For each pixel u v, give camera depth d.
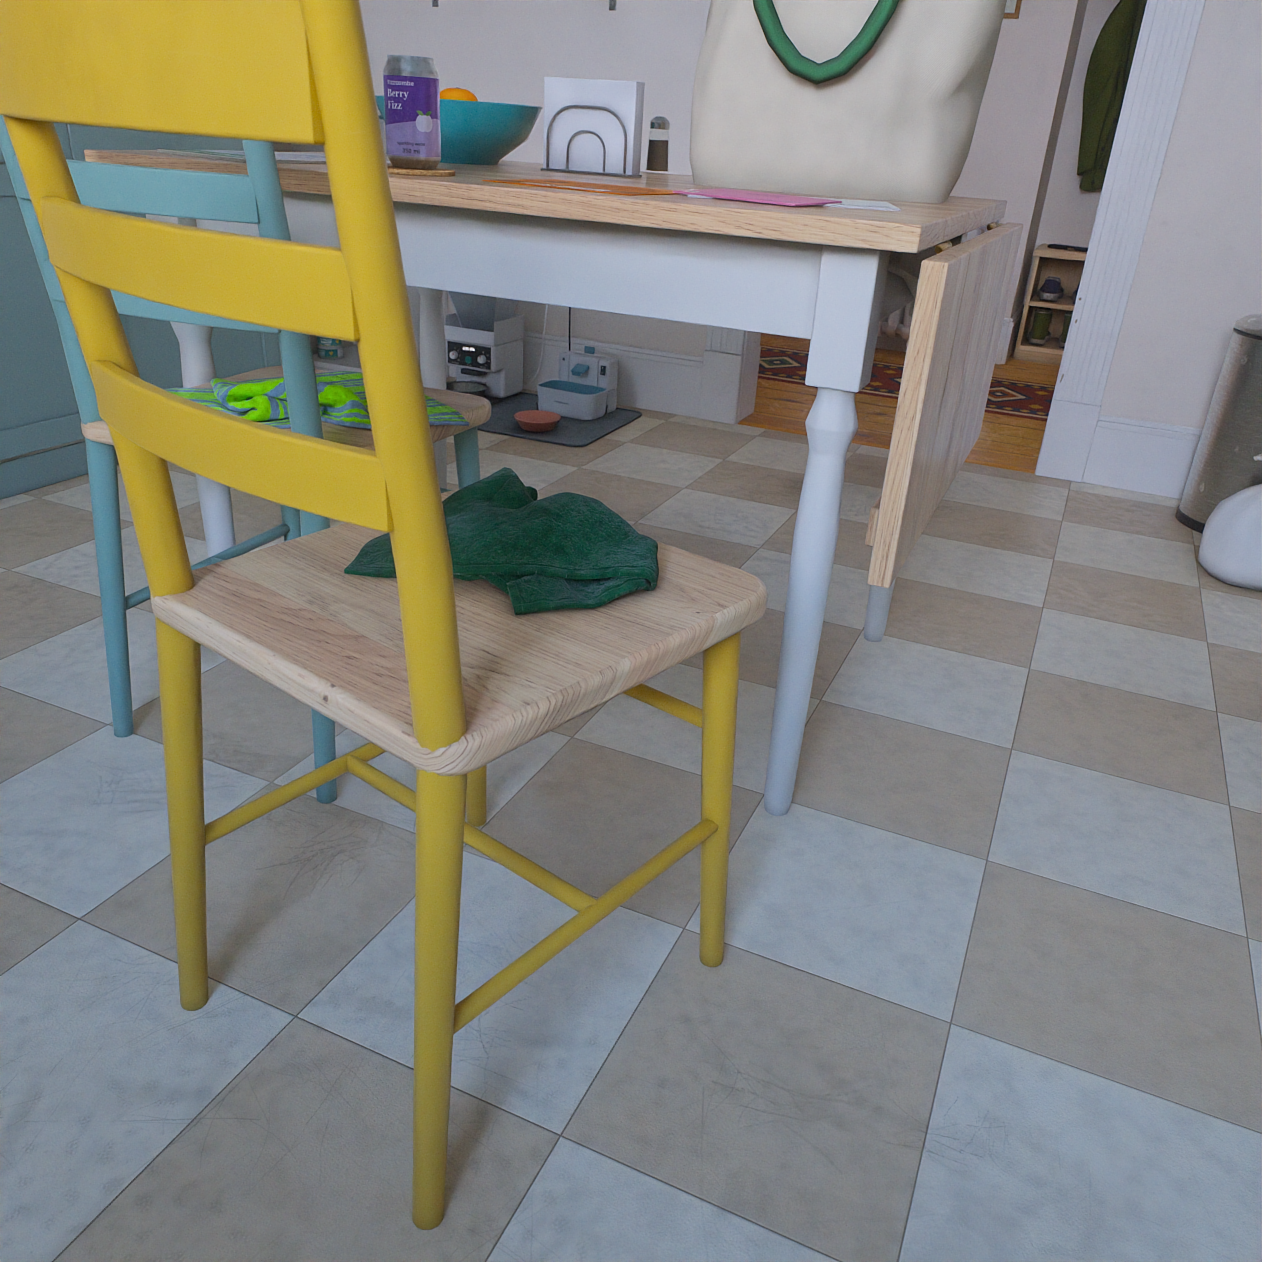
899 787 1.452
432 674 0.639
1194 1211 0.890
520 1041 1.012
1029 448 3.168
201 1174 0.867
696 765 1.472
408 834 1.293
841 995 1.091
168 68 0.502
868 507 2.563
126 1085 0.941
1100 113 4.273
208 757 1.420
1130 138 2.522
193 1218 0.833
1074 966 1.151
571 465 2.736
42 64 0.568
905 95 1.314
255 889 1.186
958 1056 1.027
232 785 1.365
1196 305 2.612
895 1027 1.056
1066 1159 0.928
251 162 1.002
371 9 3.215
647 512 2.435
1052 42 3.898
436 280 1.291
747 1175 0.896
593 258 1.195
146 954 1.087
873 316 1.081
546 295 1.237
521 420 2.963
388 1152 0.896
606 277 1.197
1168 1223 0.878
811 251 1.091
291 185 1.238
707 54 1.403
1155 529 2.538
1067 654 1.871
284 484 0.614
